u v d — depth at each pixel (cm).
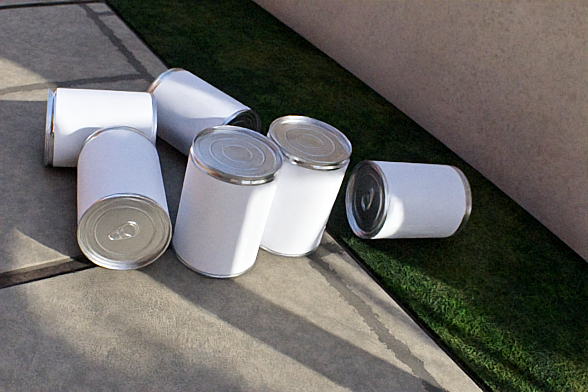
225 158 54.2
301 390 50.2
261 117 84.7
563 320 66.5
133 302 52.8
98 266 55.1
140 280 55.1
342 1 104.1
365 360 54.7
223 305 55.5
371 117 93.6
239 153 55.4
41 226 56.8
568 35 74.5
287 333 54.9
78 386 44.4
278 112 87.1
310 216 60.7
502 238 76.6
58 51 85.4
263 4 120.4
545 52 77.6
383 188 65.0
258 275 59.9
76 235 57.3
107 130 58.7
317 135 61.7
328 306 59.0
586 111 74.6
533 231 80.1
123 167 53.9
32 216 57.5
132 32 96.8
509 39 81.4
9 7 94.9
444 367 56.3
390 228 65.6
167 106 68.8
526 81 80.6
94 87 79.8
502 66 83.1
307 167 57.4
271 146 57.8
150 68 88.0
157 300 53.8
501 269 71.2
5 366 43.5
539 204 82.3
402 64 96.7
